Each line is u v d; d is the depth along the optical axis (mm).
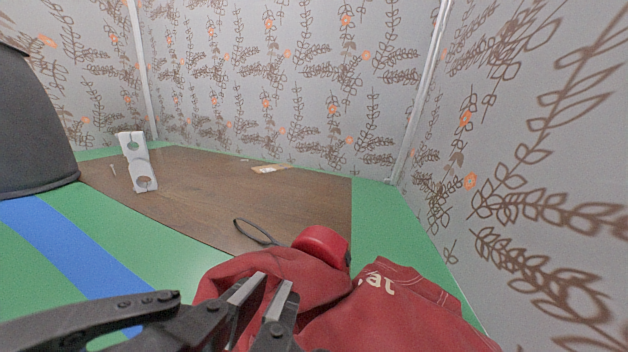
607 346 81
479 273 157
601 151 92
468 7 247
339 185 459
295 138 579
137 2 548
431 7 329
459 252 195
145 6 545
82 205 241
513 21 163
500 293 128
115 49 553
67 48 449
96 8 482
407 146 460
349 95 472
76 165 326
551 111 117
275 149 621
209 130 685
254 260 136
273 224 264
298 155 602
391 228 291
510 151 149
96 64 515
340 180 499
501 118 165
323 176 518
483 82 199
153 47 609
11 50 232
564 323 91
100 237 187
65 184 290
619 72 95
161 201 285
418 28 355
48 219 199
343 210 330
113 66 564
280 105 549
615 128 90
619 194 84
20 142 228
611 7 107
